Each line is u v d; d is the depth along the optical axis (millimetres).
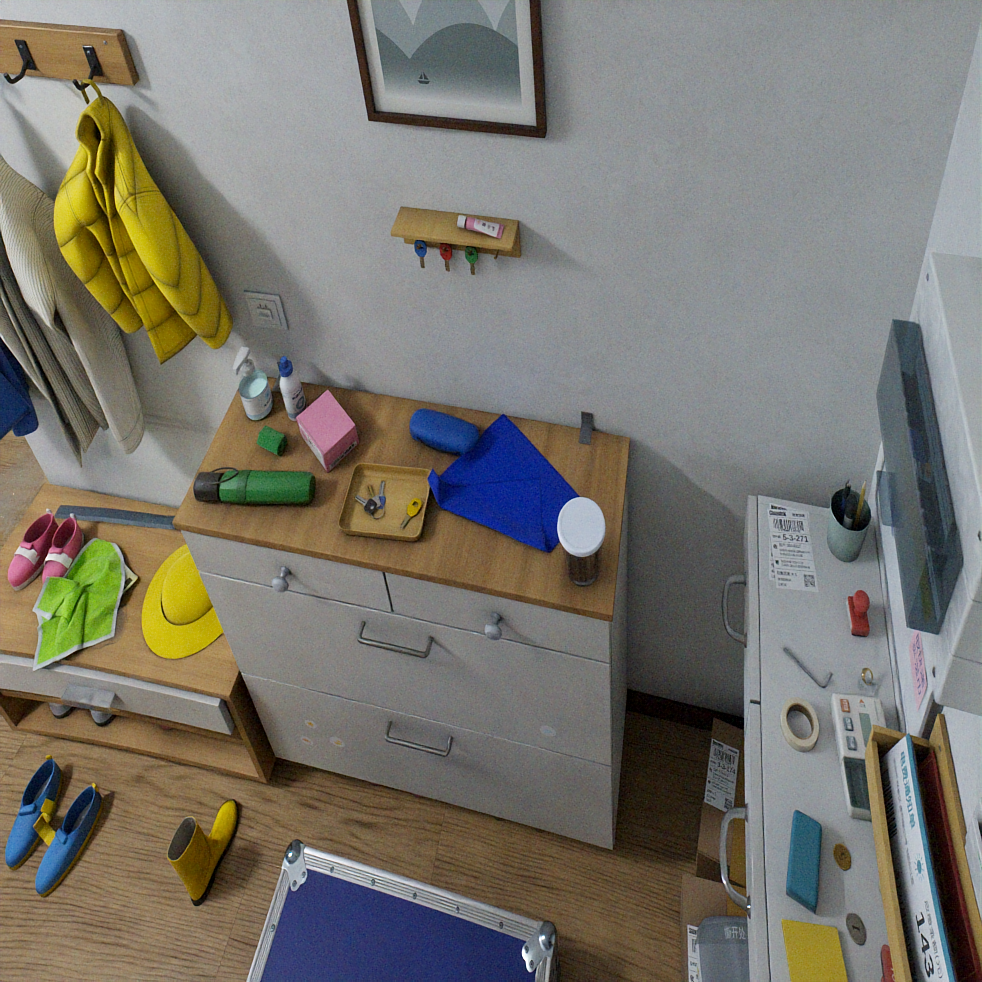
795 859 1258
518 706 1760
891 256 1386
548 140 1424
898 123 1264
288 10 1410
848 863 1276
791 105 1288
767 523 1632
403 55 1385
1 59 1588
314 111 1508
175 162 1651
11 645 2090
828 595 1534
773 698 1426
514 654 1658
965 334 953
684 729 2263
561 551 1587
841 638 1484
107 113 1562
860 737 1350
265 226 1687
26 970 2093
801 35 1227
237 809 2203
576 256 1543
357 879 1942
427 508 1664
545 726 1776
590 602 1520
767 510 1648
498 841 2124
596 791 1871
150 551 2219
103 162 1564
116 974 2054
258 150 1587
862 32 1205
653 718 2285
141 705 2066
